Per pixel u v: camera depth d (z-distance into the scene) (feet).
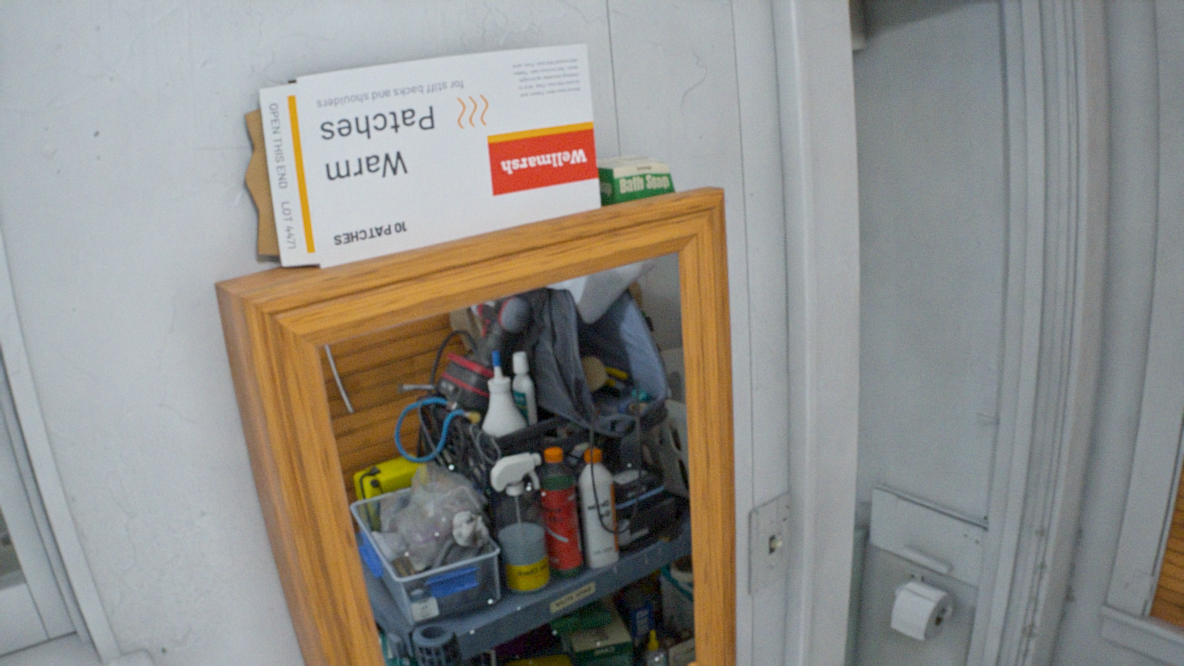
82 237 1.869
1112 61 4.796
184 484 2.139
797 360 3.344
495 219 2.310
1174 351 4.897
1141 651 5.451
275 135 2.016
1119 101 4.842
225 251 2.094
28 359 1.839
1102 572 5.712
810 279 3.219
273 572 2.334
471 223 2.279
